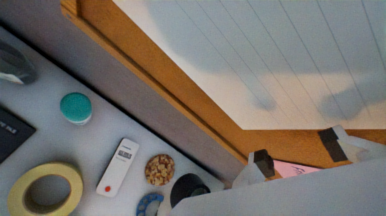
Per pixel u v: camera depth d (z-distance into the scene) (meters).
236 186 0.129
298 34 0.092
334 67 0.097
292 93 0.127
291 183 0.093
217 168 0.552
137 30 0.158
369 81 0.094
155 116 0.411
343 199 0.072
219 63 0.139
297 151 0.195
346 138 0.105
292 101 0.134
